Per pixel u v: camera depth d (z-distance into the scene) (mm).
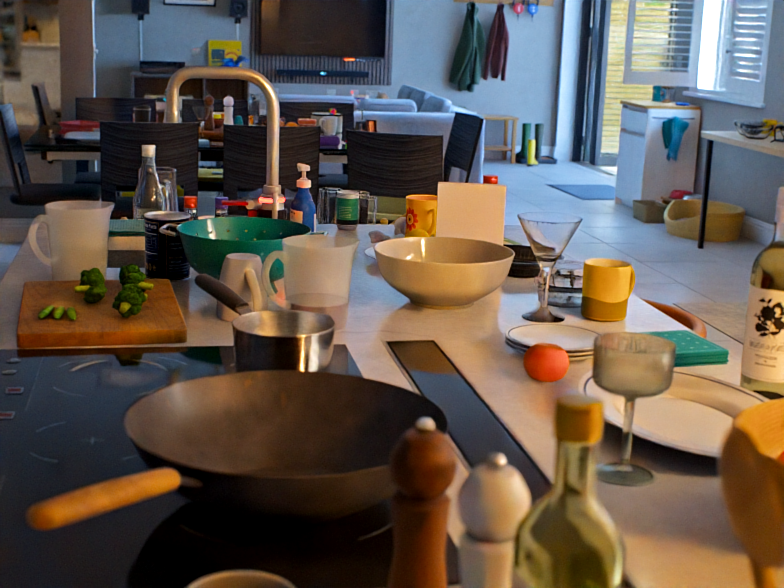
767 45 8107
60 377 1631
